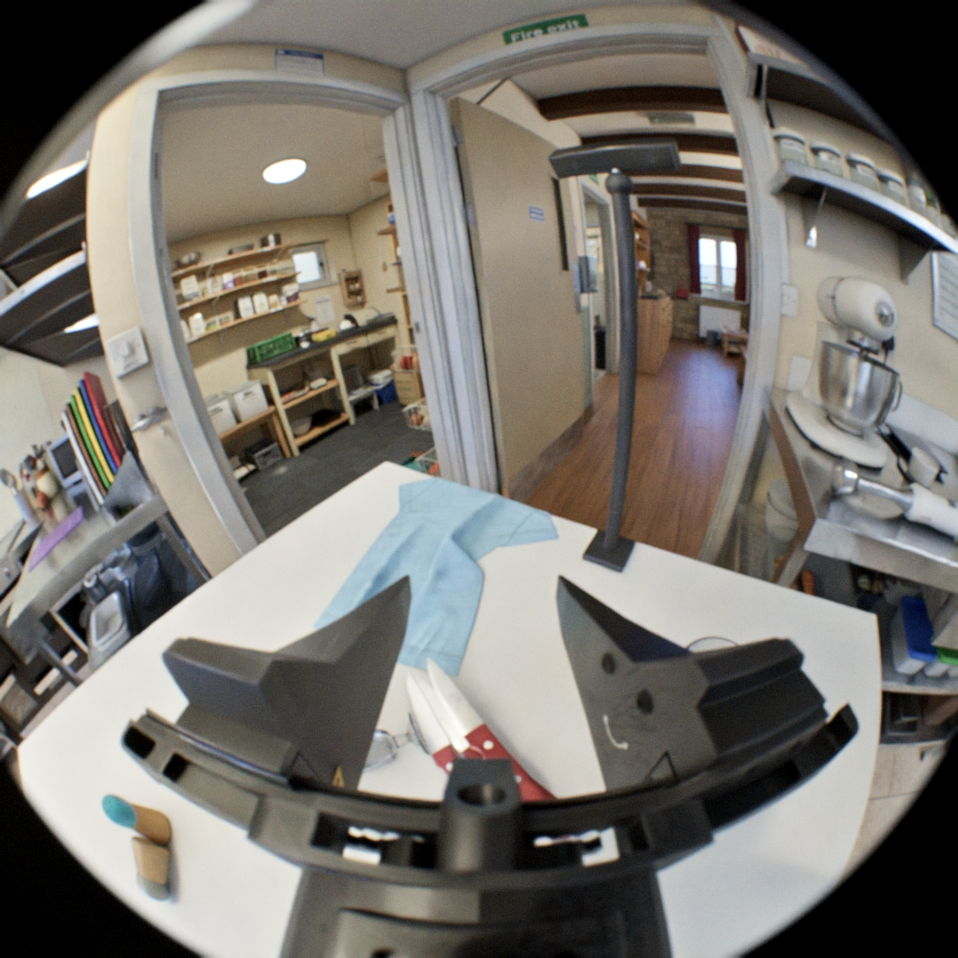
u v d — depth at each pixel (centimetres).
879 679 14.6
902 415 40.8
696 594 36.2
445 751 24.5
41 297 25.1
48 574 36.1
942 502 15.2
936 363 24.2
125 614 65.9
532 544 49.1
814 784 10.9
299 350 264.6
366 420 341.4
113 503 62.6
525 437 174.1
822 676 20.3
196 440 65.0
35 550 45.3
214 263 195.6
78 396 47.0
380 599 9.9
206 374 240.7
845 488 29.0
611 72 85.1
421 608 40.3
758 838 9.8
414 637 37.7
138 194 30.4
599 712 7.6
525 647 35.2
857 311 26.8
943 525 14.8
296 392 291.6
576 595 10.1
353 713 7.1
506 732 27.0
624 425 34.3
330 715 6.1
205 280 210.0
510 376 150.2
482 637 37.1
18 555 51.0
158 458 58.3
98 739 17.5
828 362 36.8
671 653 6.4
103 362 113.5
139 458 93.6
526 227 131.3
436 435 157.3
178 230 152.5
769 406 64.0
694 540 146.1
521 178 118.5
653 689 5.4
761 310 62.3
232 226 205.7
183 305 185.7
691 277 477.6
